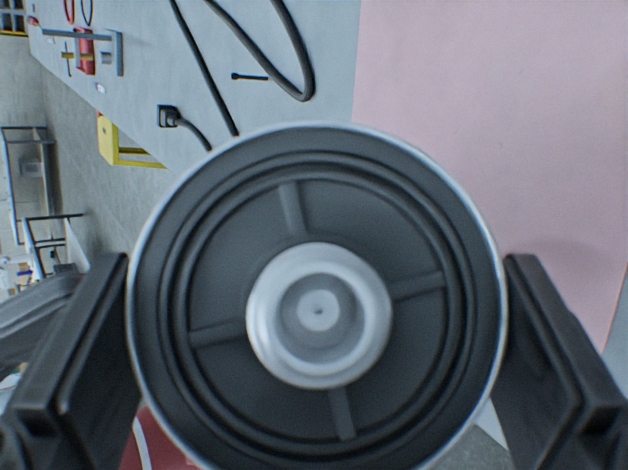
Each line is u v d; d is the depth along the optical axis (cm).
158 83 75.4
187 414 9.8
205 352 9.9
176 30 66.5
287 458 9.5
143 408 78.3
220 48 55.9
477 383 9.9
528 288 9.5
